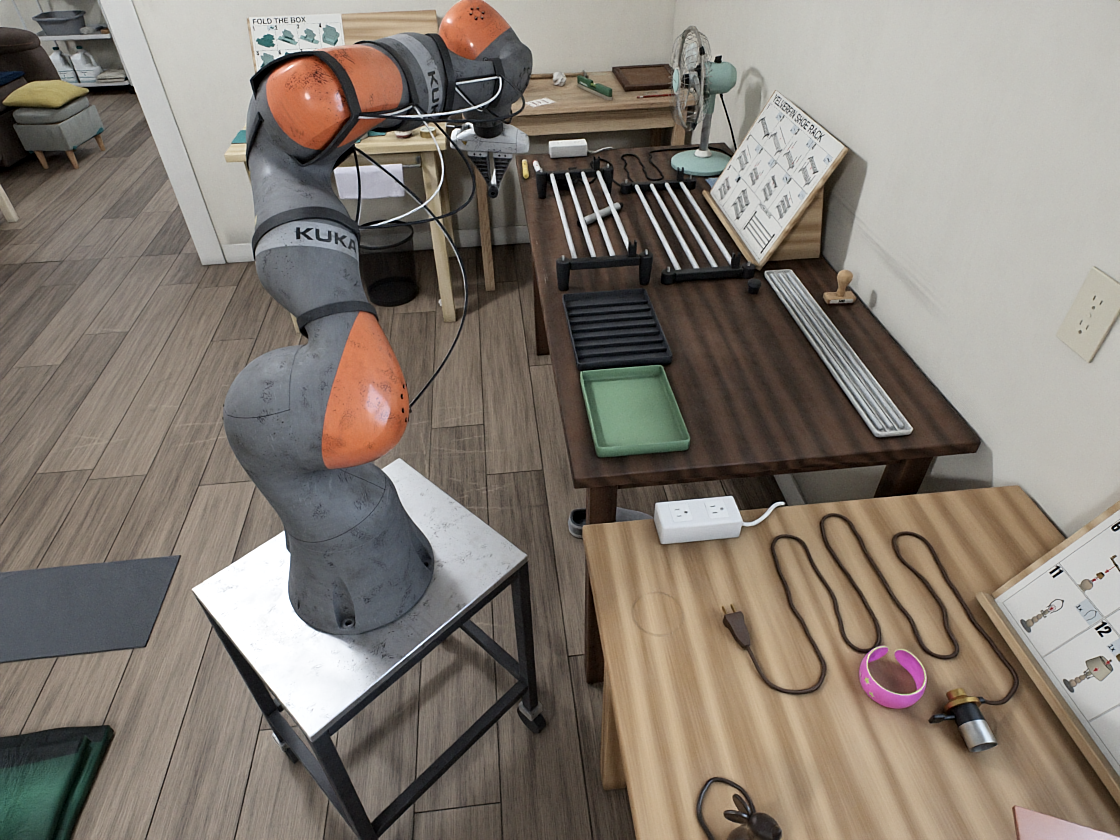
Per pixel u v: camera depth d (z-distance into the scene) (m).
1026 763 0.794
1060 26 0.999
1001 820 0.750
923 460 1.280
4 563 1.992
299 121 0.930
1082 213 0.986
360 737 1.583
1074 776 0.783
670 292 1.604
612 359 1.401
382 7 2.759
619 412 1.274
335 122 0.935
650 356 1.406
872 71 1.474
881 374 1.349
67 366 2.725
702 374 1.363
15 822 1.402
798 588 0.979
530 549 1.981
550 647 1.743
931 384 1.322
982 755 0.802
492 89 1.180
